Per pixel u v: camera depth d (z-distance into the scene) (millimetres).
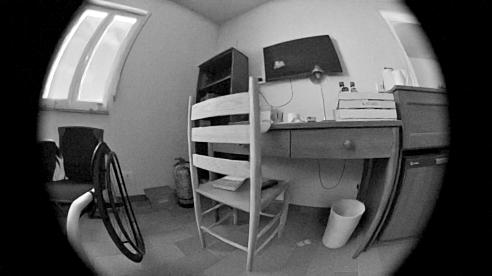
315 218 795
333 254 329
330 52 766
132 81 866
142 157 994
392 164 231
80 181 180
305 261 360
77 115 352
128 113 872
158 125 1162
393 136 238
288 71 1019
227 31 1642
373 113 312
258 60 1289
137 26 757
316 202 882
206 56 1642
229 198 471
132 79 862
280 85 1141
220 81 1265
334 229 426
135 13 620
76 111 329
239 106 408
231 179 674
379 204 245
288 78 1092
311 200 914
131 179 833
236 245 411
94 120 539
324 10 734
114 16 386
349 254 261
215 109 451
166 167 1213
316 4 769
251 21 1361
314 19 845
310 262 339
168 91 1240
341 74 785
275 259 434
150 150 1076
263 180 707
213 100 459
